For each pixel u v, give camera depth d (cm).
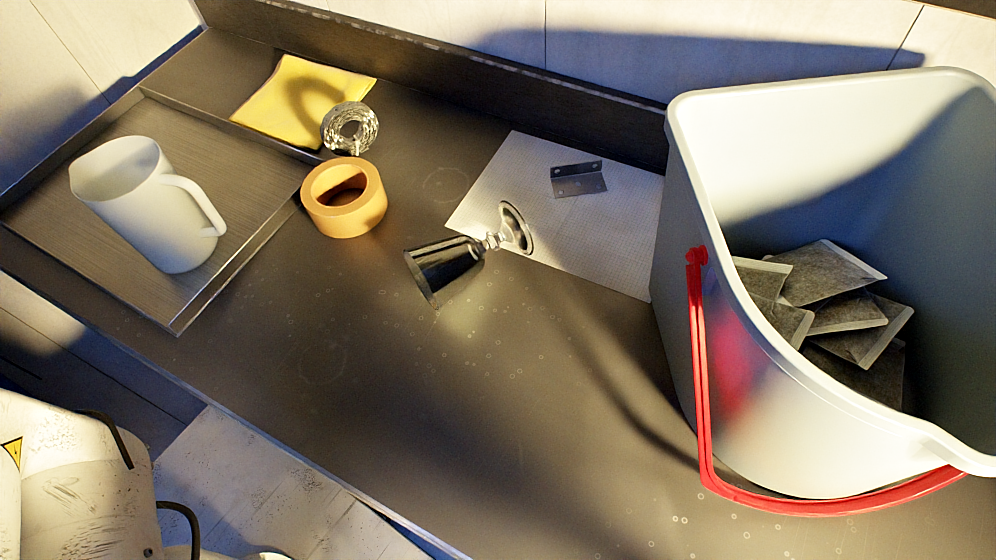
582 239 75.7
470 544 56.4
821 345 58.3
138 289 76.3
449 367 67.1
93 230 82.9
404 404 65.0
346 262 76.6
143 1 103.9
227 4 101.8
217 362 69.7
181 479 67.2
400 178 84.3
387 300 72.8
